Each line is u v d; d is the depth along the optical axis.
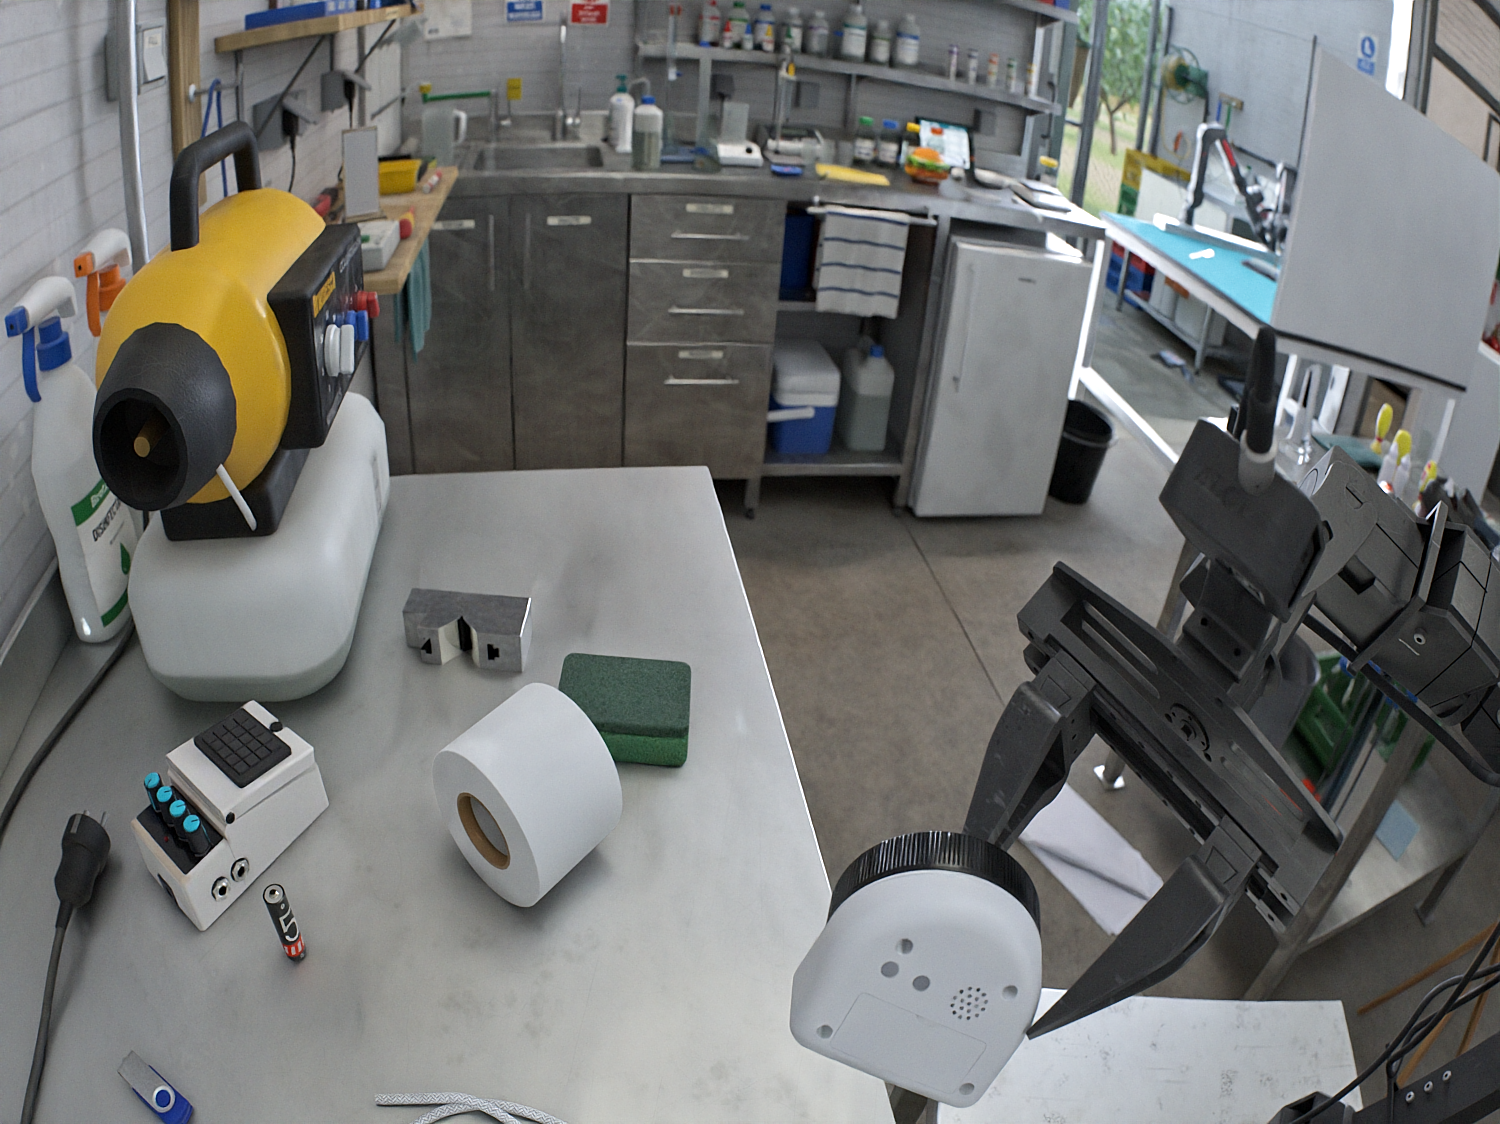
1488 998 1.209
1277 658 0.258
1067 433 2.732
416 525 0.807
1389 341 2.163
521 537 0.803
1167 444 3.386
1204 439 0.207
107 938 0.424
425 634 0.647
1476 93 2.614
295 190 1.412
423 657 0.658
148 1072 0.356
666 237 2.133
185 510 0.542
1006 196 2.345
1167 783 0.277
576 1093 0.410
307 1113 0.374
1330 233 1.959
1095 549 2.645
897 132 2.599
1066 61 2.608
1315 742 1.545
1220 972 1.422
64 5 0.535
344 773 0.564
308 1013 0.421
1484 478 3.088
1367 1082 1.149
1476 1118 0.260
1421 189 1.881
